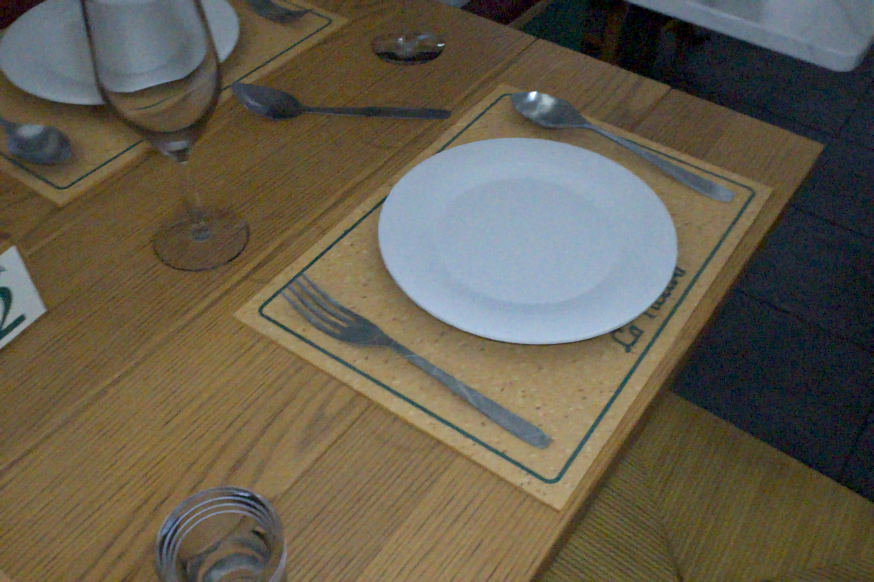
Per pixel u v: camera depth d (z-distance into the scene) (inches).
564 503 18.79
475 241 23.88
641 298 21.99
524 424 20.10
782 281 65.05
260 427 20.21
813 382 58.50
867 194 72.22
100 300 22.92
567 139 27.79
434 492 19.13
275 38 31.78
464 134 27.90
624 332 22.18
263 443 19.91
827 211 70.65
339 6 33.82
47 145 27.00
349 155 27.34
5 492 18.95
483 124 28.29
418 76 30.48
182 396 20.80
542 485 19.08
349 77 30.38
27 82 28.27
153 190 26.04
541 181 25.70
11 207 25.44
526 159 26.08
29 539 18.20
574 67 31.00
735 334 61.36
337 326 22.10
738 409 56.87
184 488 19.08
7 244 20.43
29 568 17.76
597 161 25.85
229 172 26.67
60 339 21.98
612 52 72.73
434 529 18.51
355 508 18.83
